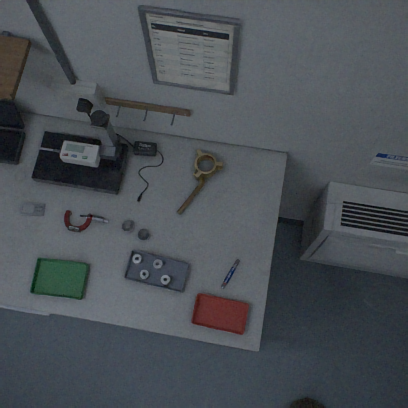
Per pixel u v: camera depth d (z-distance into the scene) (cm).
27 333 251.6
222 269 166.0
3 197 176.6
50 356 248.0
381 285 251.1
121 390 242.0
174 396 240.2
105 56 139.8
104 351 247.5
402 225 189.1
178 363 244.4
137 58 137.7
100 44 134.6
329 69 126.4
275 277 254.4
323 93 137.3
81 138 177.0
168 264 166.8
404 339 243.4
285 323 247.7
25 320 253.5
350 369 240.5
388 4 102.2
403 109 137.9
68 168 174.0
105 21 124.6
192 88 144.7
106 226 172.0
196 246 168.6
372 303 248.8
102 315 163.4
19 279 167.9
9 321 253.7
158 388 241.5
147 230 169.7
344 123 150.9
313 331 246.1
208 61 131.0
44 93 168.9
